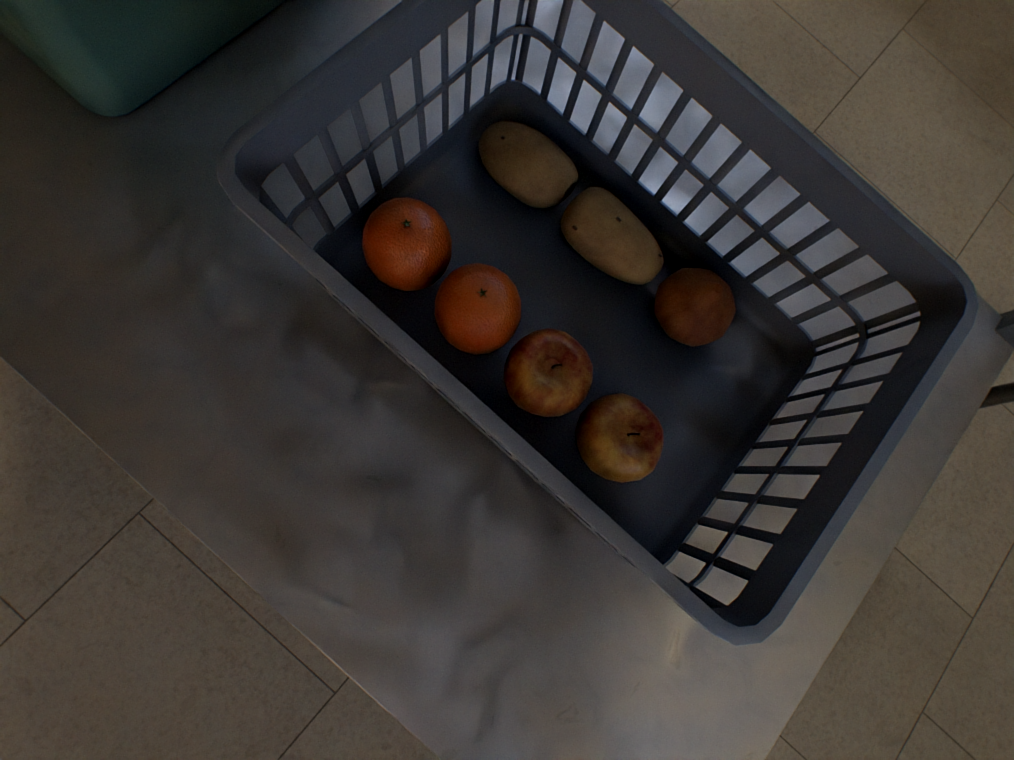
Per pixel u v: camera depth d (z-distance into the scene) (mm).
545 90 548
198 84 541
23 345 475
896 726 758
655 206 563
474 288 466
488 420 350
